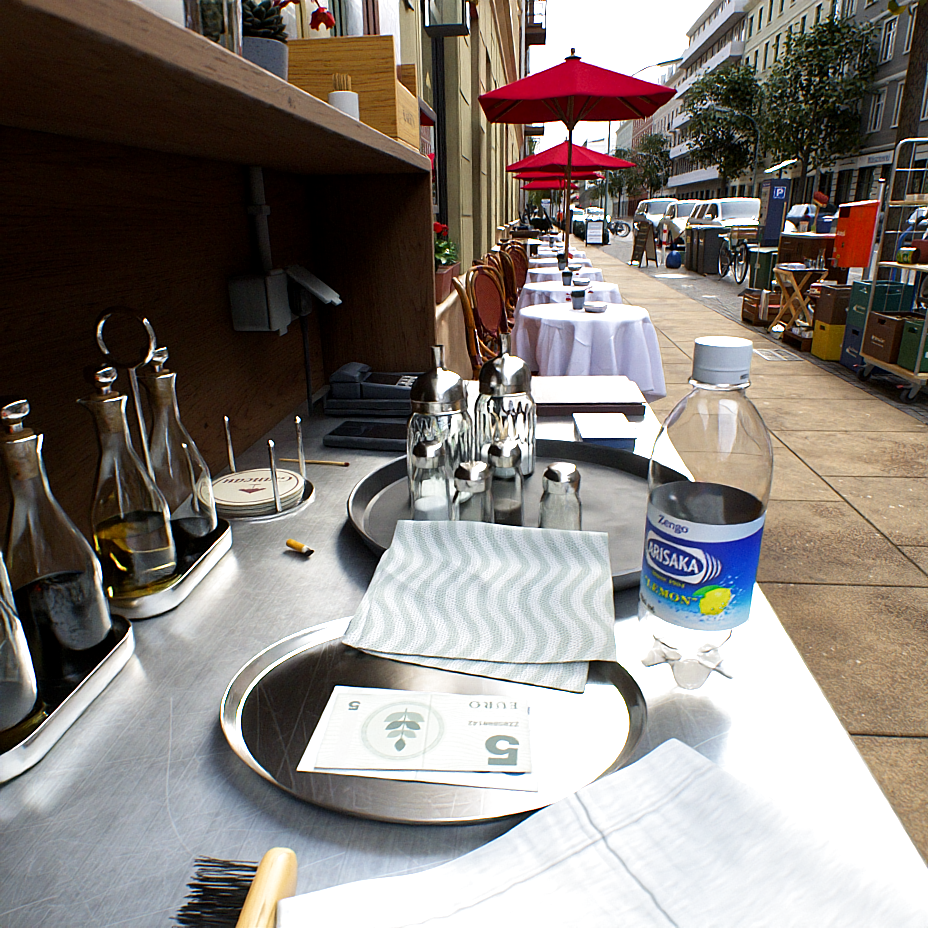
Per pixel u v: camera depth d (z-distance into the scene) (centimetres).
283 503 72.2
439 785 36.2
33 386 51.3
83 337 57.0
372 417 104.8
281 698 43.0
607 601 49.5
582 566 53.2
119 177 61.6
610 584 51.0
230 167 84.4
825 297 563.0
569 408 103.2
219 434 82.7
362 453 88.9
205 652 48.6
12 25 23.7
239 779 37.5
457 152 441.1
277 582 57.8
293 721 41.0
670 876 31.0
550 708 41.7
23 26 23.9
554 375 314.7
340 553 62.6
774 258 981.9
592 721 40.6
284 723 40.9
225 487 75.0
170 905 30.5
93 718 42.2
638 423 99.4
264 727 40.6
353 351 123.0
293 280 94.3
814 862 30.8
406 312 119.7
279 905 27.7
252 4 57.3
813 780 36.6
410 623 49.3
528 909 29.8
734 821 33.0
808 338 599.4
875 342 475.0
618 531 64.7
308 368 97.2
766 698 42.9
